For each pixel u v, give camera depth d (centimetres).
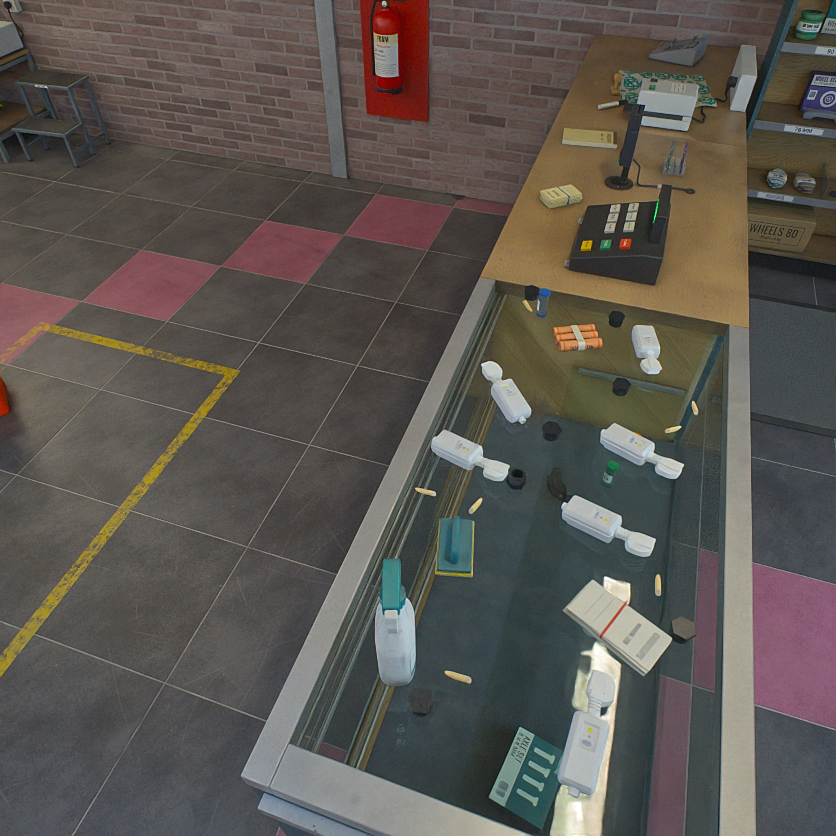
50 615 208.1
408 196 396.7
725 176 212.2
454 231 368.7
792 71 297.7
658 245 168.0
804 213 325.2
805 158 320.8
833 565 220.4
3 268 343.4
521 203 200.1
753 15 289.6
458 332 157.0
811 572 218.6
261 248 356.7
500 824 86.1
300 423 266.0
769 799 172.0
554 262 177.7
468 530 116.0
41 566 220.3
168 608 209.7
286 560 221.9
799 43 268.9
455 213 382.6
